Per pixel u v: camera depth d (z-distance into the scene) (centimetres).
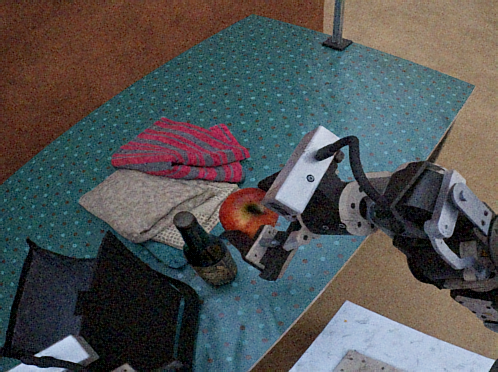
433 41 232.3
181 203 64.6
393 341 77.6
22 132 99.5
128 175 69.4
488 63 218.8
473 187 159.5
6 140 95.5
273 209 30.8
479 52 226.5
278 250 35.5
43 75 95.6
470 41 234.8
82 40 100.3
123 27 110.2
